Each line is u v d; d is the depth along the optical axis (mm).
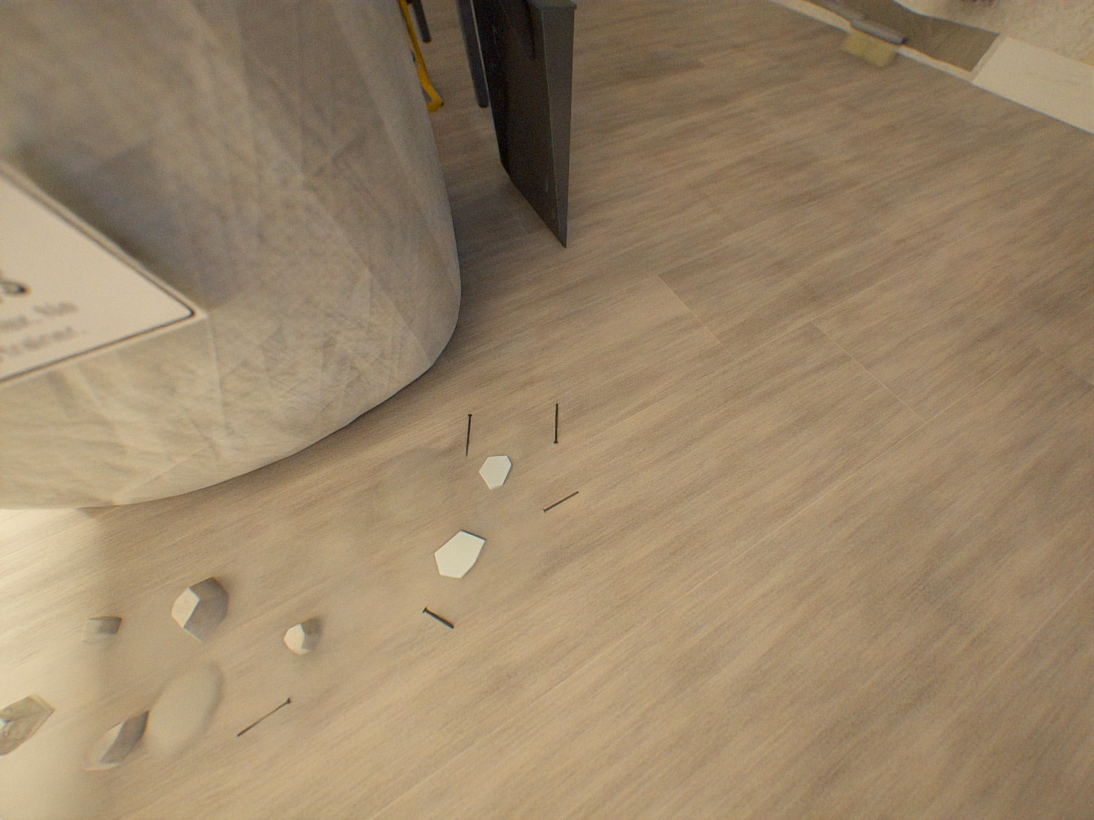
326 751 309
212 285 235
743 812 290
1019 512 405
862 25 980
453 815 290
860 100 886
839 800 294
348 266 298
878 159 757
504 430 455
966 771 302
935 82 933
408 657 341
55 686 331
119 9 159
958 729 315
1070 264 601
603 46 1052
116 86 169
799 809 291
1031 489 417
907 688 329
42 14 146
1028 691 328
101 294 189
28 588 369
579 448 443
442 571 370
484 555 384
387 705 324
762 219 660
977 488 418
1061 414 465
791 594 366
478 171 738
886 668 336
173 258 214
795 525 398
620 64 991
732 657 340
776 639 347
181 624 332
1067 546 387
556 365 503
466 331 533
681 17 1167
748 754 307
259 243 241
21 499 280
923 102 880
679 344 521
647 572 376
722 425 458
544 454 439
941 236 636
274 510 407
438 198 383
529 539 392
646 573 375
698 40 1073
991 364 503
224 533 395
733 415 465
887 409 469
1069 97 812
